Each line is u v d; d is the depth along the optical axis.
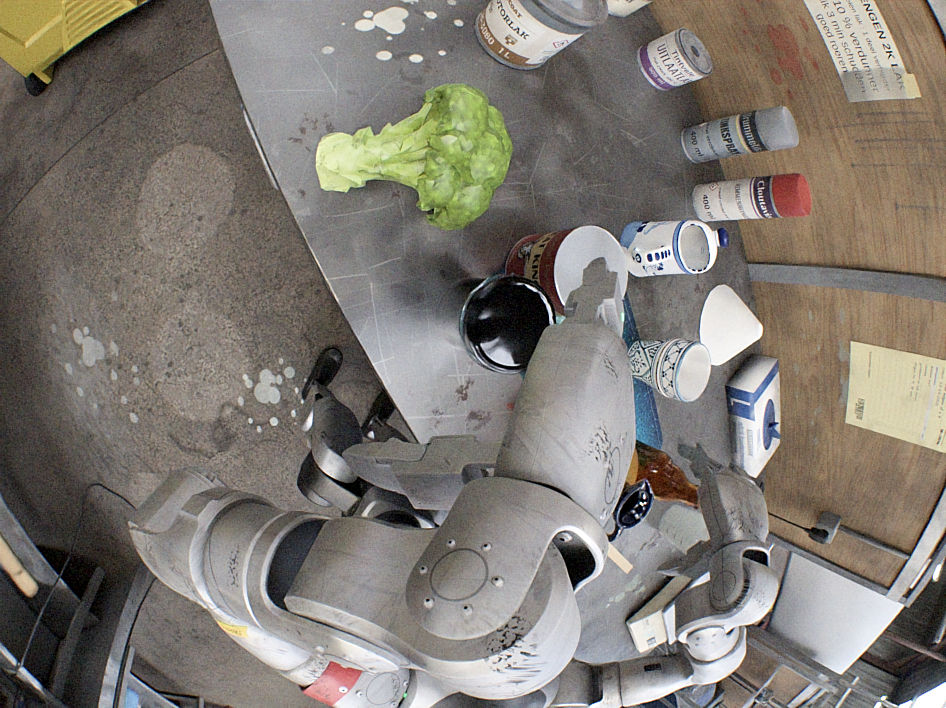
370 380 1.310
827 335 0.576
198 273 1.029
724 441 0.709
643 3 0.412
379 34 0.346
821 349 0.602
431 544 0.113
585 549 0.134
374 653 0.096
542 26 0.319
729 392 0.669
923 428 0.377
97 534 0.905
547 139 0.448
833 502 0.671
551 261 0.365
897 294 0.380
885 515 0.498
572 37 0.338
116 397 0.942
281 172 0.340
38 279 0.728
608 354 0.152
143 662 0.963
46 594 0.562
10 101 0.407
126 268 0.911
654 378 0.474
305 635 0.099
